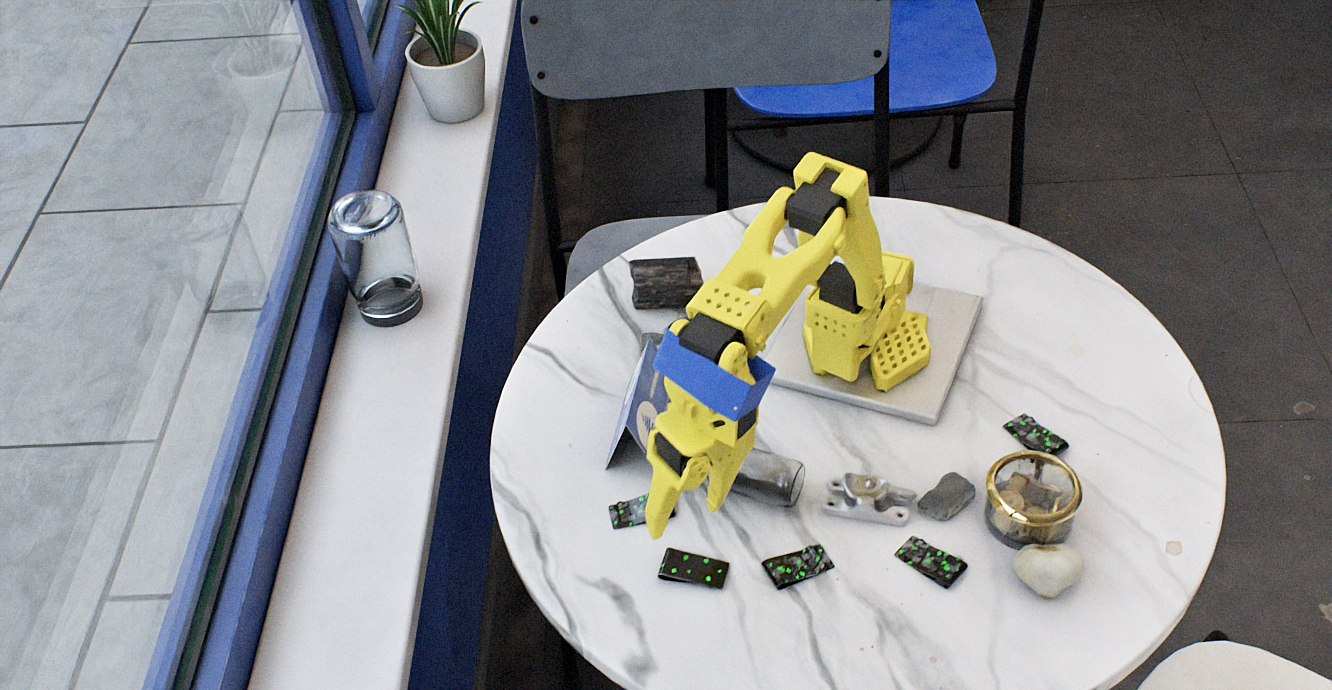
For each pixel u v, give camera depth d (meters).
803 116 1.929
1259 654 1.263
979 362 1.168
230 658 1.177
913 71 1.979
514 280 2.164
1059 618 0.983
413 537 1.314
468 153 1.751
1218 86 2.656
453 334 1.513
